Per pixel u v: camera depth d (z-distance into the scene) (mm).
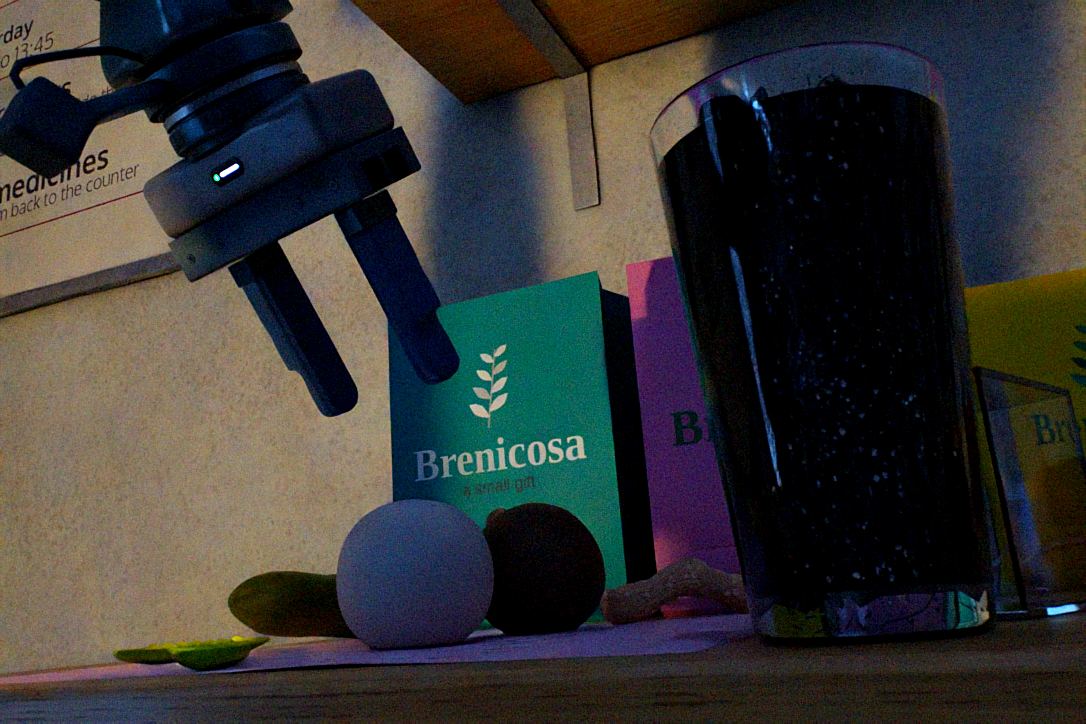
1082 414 529
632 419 697
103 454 1064
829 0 811
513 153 915
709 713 202
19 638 1057
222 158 381
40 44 1266
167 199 404
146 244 1092
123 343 1089
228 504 971
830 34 803
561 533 433
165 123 381
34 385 1139
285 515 938
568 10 807
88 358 1108
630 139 864
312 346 431
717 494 601
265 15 383
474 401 692
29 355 1154
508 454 670
